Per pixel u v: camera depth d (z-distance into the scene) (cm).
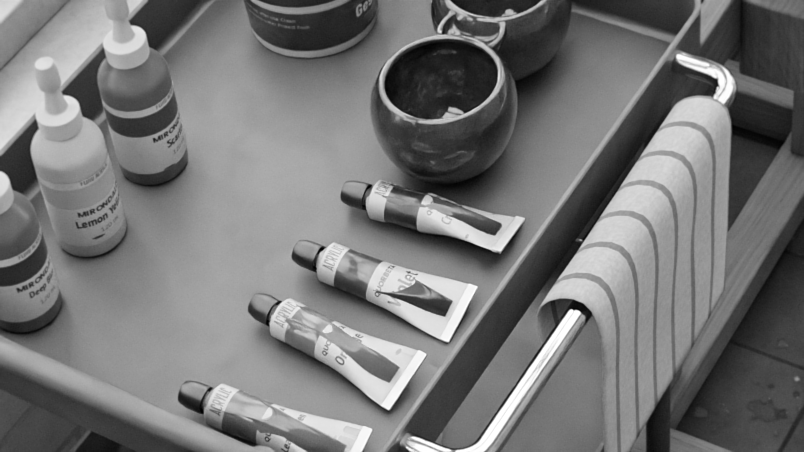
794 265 242.2
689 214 139.5
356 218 142.9
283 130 149.4
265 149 148.2
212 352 136.0
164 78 141.2
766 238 235.6
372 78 152.2
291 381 133.8
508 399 125.9
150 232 143.8
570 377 171.6
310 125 149.5
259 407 129.3
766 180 241.6
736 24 201.3
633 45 152.2
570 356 173.1
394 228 142.0
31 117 145.3
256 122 150.2
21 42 165.2
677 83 147.4
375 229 142.1
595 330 174.7
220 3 159.4
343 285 137.0
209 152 148.5
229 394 129.9
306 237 142.1
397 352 132.5
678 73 146.9
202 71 154.4
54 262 142.7
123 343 137.2
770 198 239.6
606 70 150.6
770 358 233.3
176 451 127.9
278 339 135.1
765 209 238.6
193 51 156.0
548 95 149.4
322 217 143.3
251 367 134.8
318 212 143.6
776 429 226.6
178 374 135.0
